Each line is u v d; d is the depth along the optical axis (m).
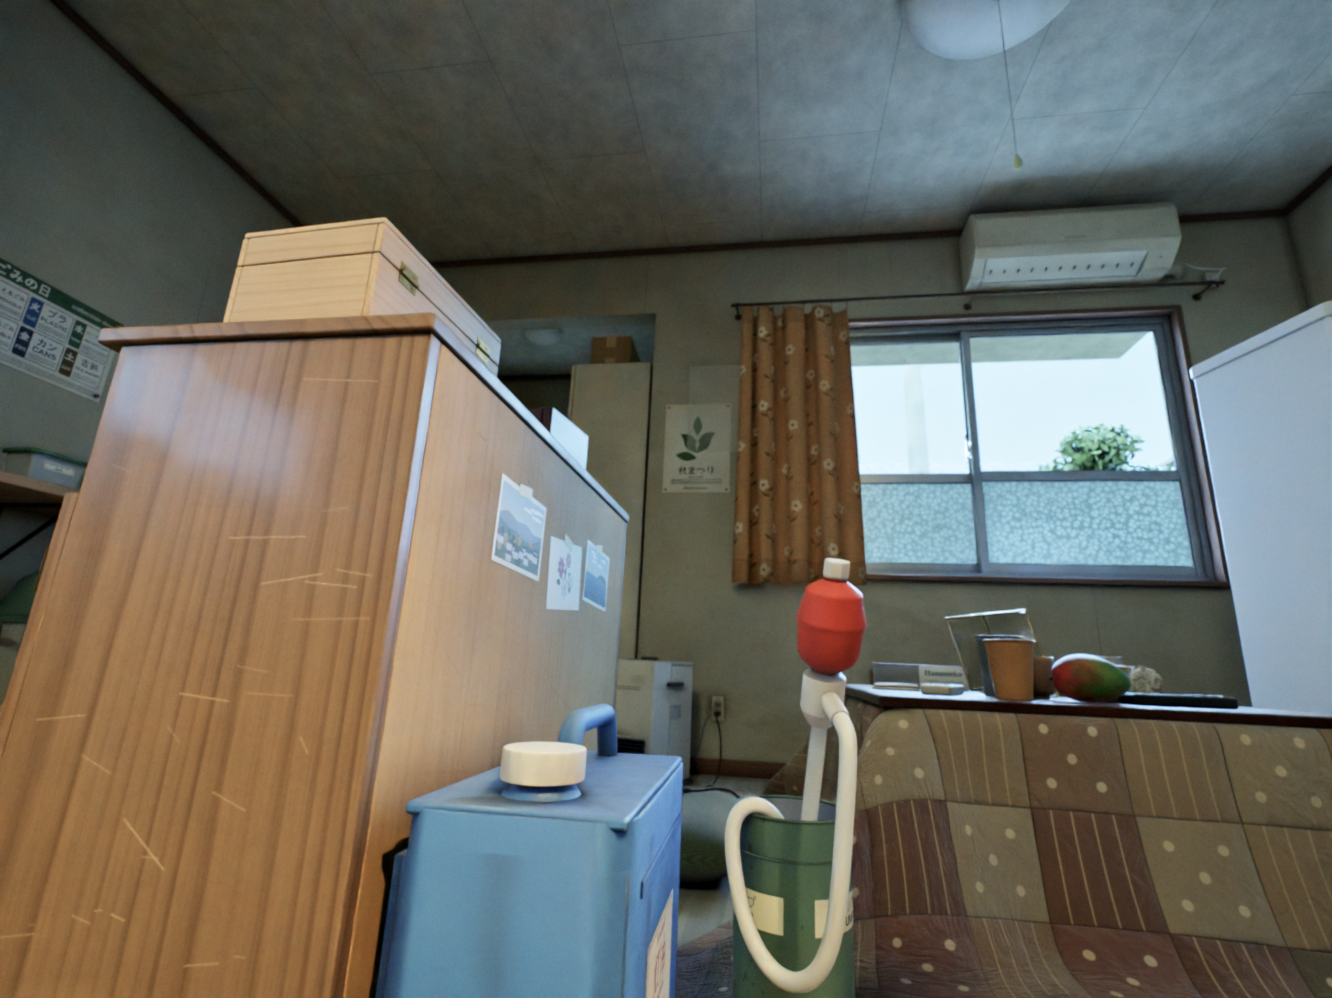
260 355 0.596
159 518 0.566
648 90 2.275
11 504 1.857
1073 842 0.984
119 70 2.236
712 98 2.296
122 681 0.529
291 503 0.549
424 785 0.562
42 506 1.858
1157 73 2.130
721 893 1.201
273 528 0.545
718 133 2.447
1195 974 0.858
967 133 2.398
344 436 0.558
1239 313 2.642
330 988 0.444
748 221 2.925
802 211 2.846
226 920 0.466
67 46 2.071
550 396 4.582
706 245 3.100
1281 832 0.952
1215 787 0.989
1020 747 1.049
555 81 2.255
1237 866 0.938
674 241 3.086
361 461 0.549
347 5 2.020
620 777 0.606
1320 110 2.240
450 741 0.607
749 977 0.625
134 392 0.607
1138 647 2.380
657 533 2.781
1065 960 0.903
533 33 2.085
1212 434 1.646
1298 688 1.400
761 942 0.605
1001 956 0.895
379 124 2.473
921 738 1.066
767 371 2.765
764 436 2.688
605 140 2.503
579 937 0.433
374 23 2.074
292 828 0.476
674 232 3.022
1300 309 2.608
